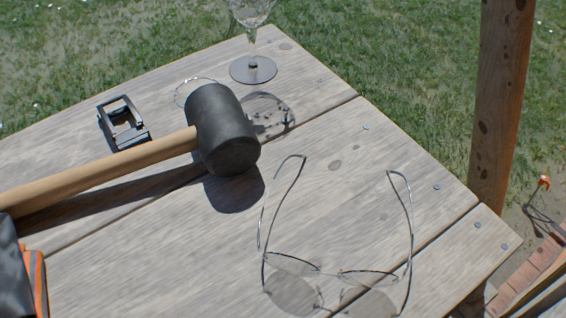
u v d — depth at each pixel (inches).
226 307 13.96
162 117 19.42
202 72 21.43
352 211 16.40
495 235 15.73
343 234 15.77
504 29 25.92
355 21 77.27
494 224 16.05
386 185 17.19
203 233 15.71
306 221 16.11
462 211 16.45
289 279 14.64
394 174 17.54
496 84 28.56
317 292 14.35
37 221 15.82
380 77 66.85
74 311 13.62
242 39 23.26
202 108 16.63
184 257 15.08
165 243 15.41
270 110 19.74
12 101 63.34
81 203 16.42
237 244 15.46
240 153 16.11
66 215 16.04
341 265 14.99
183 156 18.00
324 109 19.86
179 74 21.33
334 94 20.49
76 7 80.90
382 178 17.41
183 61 22.01
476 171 34.10
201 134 16.15
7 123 59.96
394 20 78.13
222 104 16.66
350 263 15.04
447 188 17.13
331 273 14.79
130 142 17.95
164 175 17.37
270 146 18.39
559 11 84.75
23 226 15.65
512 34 25.94
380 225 16.02
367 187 17.12
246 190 16.95
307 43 72.18
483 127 31.30
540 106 63.96
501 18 25.65
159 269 14.76
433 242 15.60
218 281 14.54
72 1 82.40
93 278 14.43
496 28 26.28
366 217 16.24
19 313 12.13
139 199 16.60
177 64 21.85
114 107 19.84
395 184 17.23
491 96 29.37
